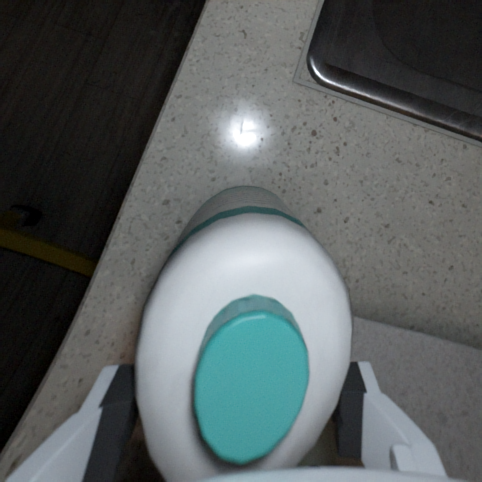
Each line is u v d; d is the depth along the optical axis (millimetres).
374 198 301
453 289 297
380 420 142
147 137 1136
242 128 294
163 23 1208
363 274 288
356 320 265
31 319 1011
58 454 129
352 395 149
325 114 307
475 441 264
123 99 1145
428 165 313
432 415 262
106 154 1109
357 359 260
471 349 274
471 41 534
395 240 297
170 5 1222
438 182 312
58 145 1093
